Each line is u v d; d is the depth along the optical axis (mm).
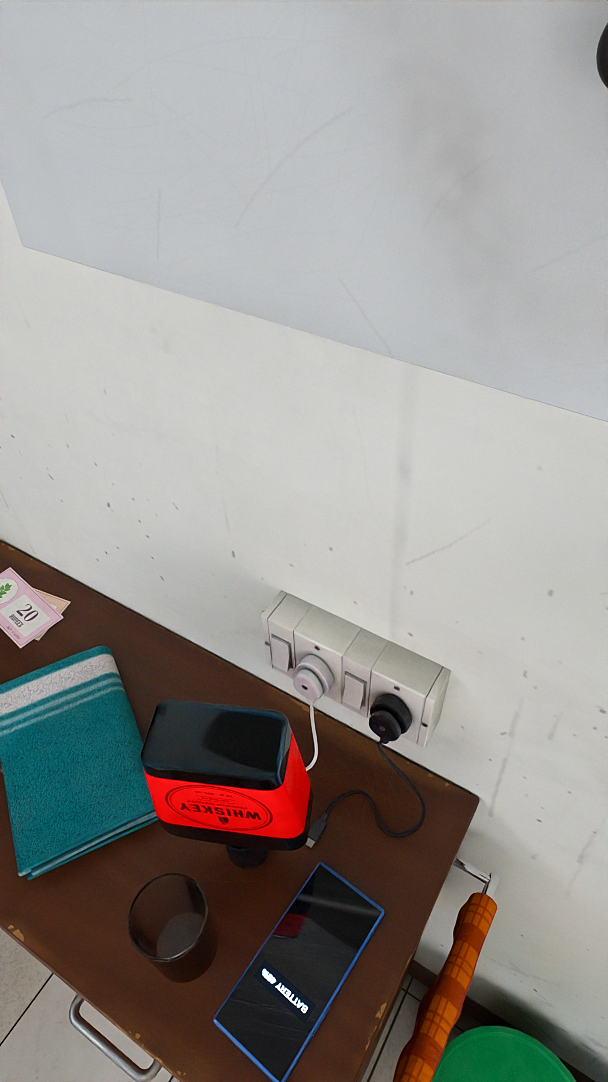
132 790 692
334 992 592
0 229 535
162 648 847
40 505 835
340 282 296
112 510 741
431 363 298
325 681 627
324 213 279
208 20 255
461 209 249
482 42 213
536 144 223
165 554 741
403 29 223
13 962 1361
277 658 666
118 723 744
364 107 244
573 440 384
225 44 257
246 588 694
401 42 225
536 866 747
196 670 824
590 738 551
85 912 648
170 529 699
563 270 244
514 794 673
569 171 223
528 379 278
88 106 308
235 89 266
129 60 283
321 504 541
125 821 673
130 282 494
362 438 471
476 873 732
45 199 361
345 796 713
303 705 788
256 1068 565
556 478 407
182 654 840
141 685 812
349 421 467
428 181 249
